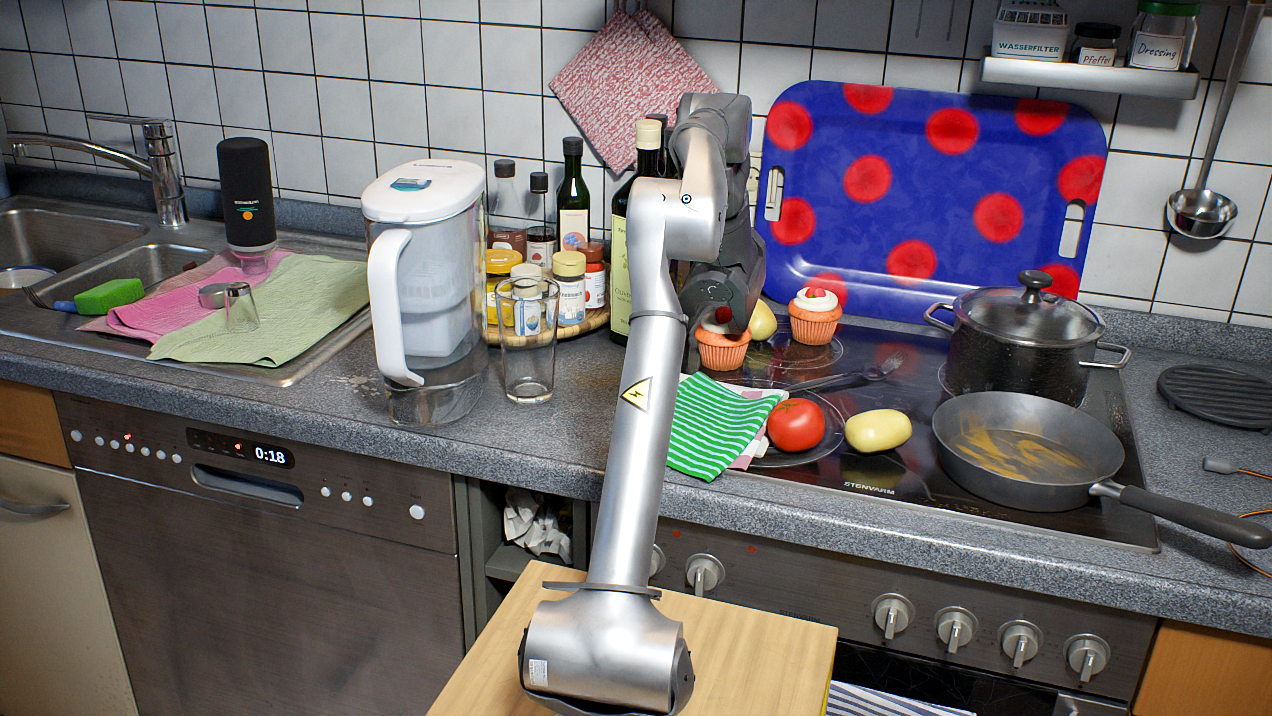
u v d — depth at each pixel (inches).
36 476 57.11
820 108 56.83
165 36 68.97
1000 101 53.75
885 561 41.13
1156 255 55.02
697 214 31.74
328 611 54.04
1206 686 39.73
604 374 52.09
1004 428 47.07
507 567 49.22
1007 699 42.92
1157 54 46.81
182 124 71.60
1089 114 52.61
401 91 65.17
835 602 43.52
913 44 54.45
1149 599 38.12
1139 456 45.55
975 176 55.92
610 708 29.41
